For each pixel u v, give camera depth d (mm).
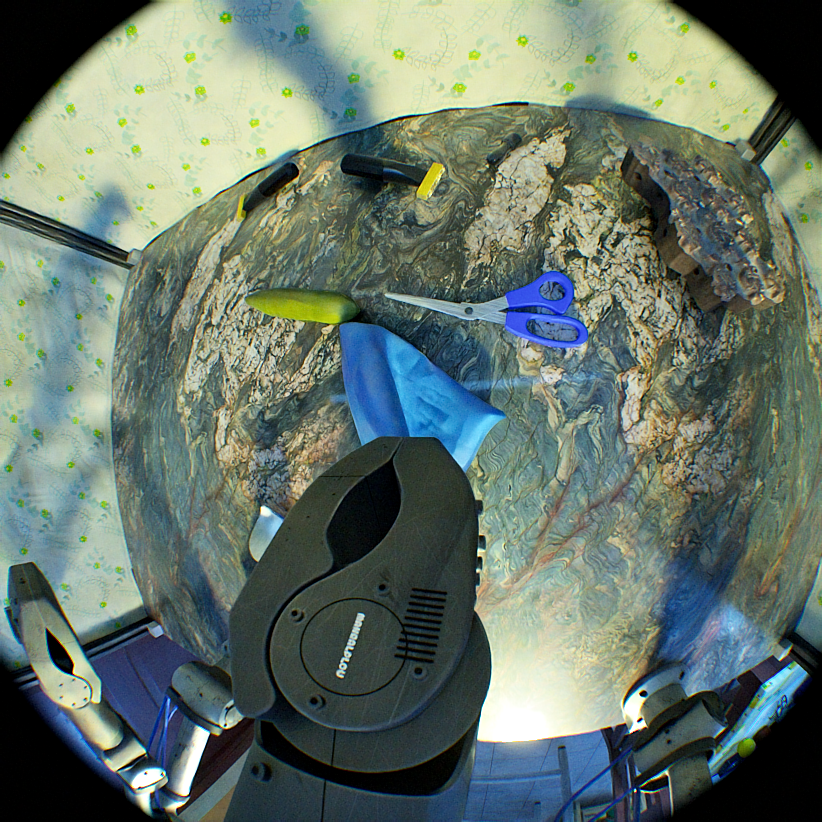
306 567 73
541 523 255
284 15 104
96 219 299
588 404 249
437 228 290
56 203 188
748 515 186
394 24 145
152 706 335
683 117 178
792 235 146
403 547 78
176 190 343
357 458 123
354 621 59
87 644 230
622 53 123
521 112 267
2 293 150
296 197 340
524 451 262
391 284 299
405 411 282
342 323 291
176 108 182
